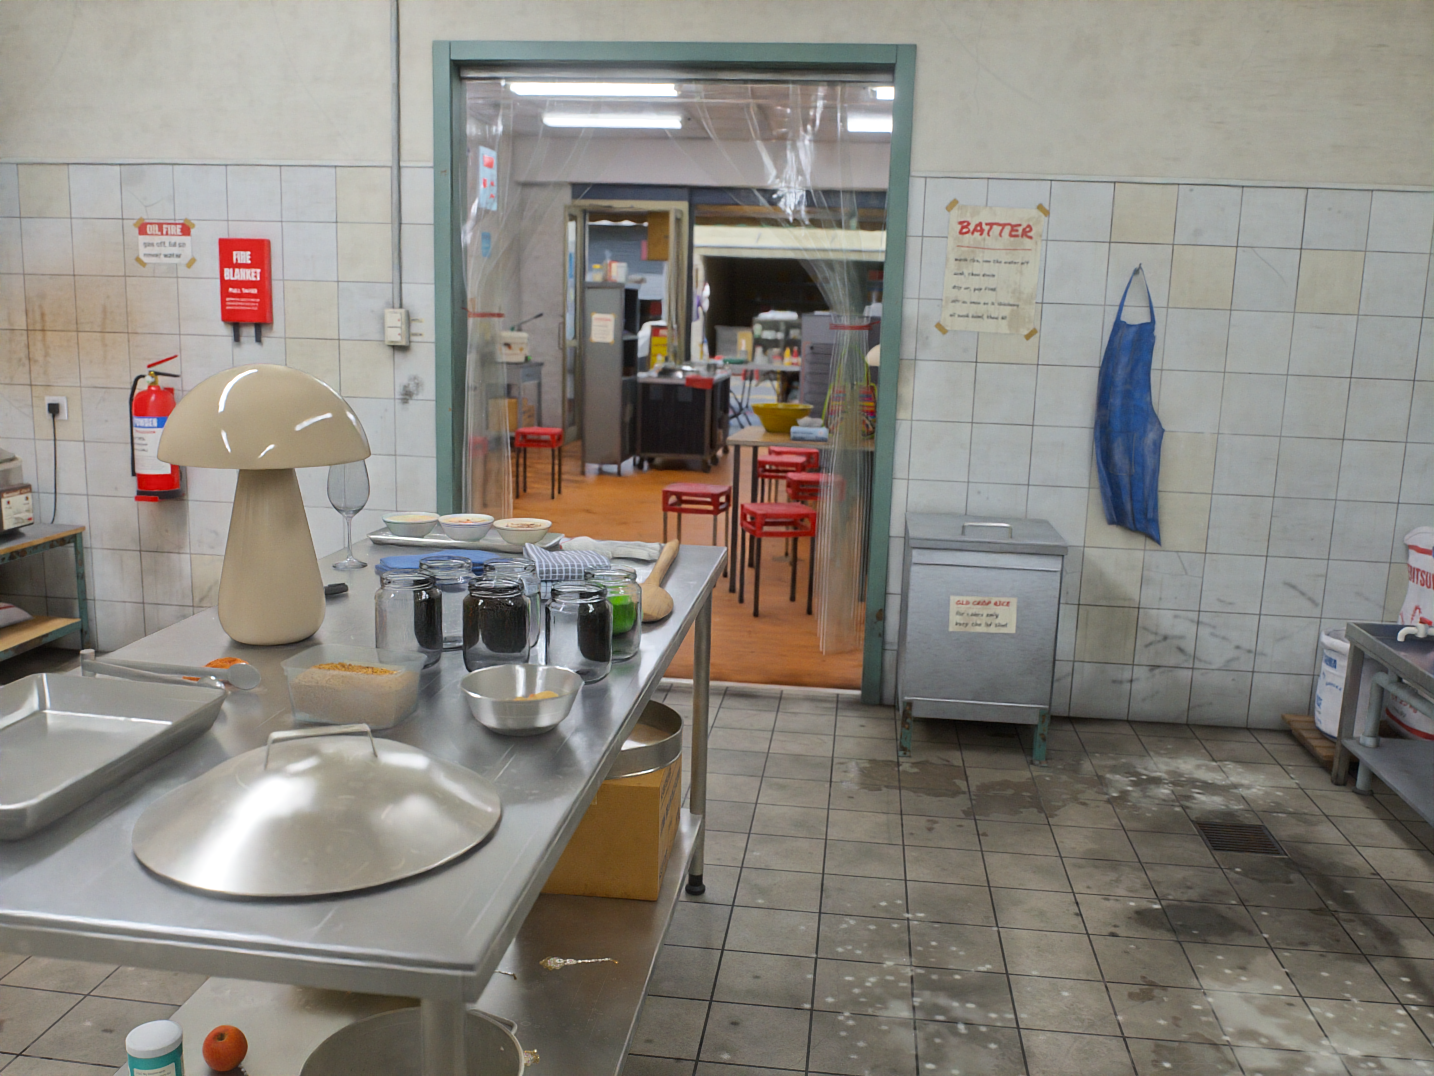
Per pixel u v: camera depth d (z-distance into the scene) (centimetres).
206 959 101.0
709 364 1056.8
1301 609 404.0
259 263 418.7
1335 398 390.5
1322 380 389.9
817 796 343.7
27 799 125.4
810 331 886.9
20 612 436.7
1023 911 280.1
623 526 754.8
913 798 344.4
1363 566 399.1
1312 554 400.3
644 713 267.4
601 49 395.5
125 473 443.2
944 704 375.6
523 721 146.9
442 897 108.4
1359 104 373.7
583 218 1203.3
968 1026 233.6
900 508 413.2
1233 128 379.2
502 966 212.6
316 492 436.0
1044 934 269.8
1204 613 407.9
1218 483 399.6
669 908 235.5
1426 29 367.5
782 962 255.0
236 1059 179.3
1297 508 398.2
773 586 604.2
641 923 229.3
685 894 283.5
